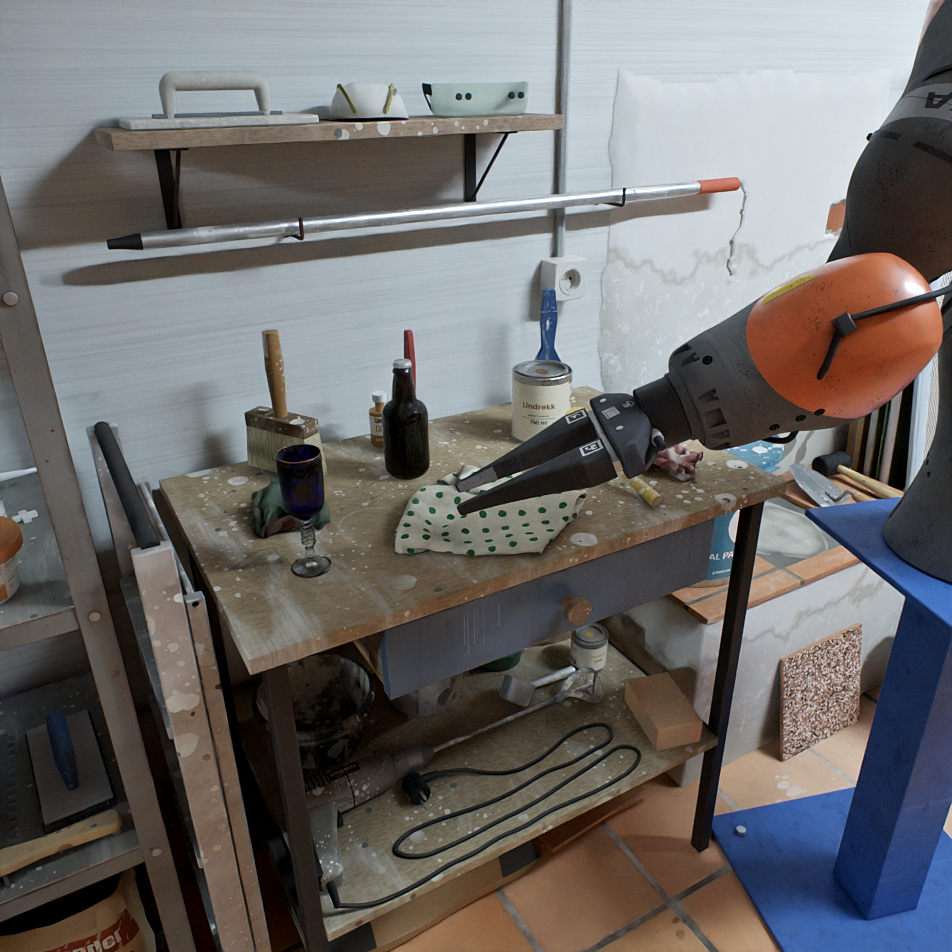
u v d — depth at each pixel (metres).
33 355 0.743
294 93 1.163
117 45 1.037
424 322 1.406
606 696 1.534
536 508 1.121
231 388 1.280
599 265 1.546
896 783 1.310
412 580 0.996
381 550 1.060
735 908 1.467
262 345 1.279
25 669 1.286
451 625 1.000
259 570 1.021
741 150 1.595
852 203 0.711
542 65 1.335
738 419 0.656
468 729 1.461
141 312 1.172
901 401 1.976
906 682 1.261
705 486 1.212
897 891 1.408
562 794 1.326
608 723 1.470
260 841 1.609
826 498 1.915
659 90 1.456
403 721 1.481
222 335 1.242
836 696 1.819
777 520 1.870
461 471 1.256
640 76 1.432
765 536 1.806
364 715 1.387
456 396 1.496
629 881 1.519
